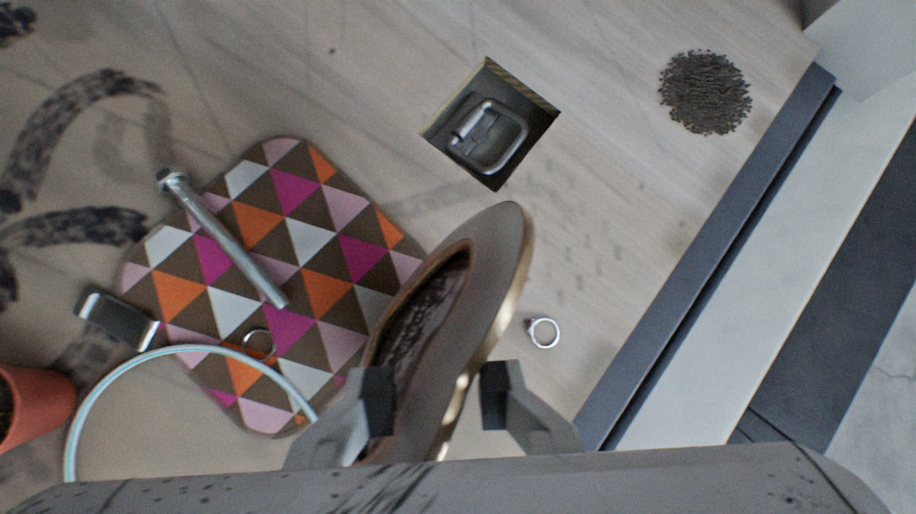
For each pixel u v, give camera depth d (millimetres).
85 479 259
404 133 315
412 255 297
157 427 267
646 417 334
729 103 340
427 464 107
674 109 336
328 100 315
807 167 385
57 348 270
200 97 307
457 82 326
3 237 279
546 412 129
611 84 337
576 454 108
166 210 291
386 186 307
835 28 346
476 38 334
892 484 932
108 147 295
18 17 305
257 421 270
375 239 296
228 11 320
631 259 314
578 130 328
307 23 324
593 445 300
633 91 338
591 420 303
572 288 306
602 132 329
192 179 296
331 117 313
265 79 313
